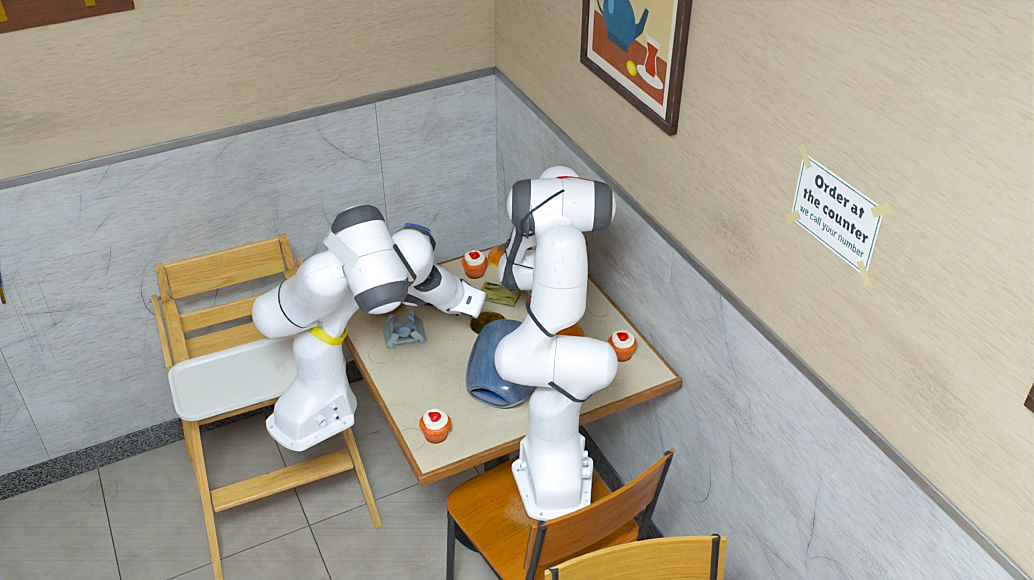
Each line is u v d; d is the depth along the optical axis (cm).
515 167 311.0
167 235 284.6
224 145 276.5
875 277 173.0
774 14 177.6
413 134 303.3
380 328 261.7
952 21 142.5
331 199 303.3
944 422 167.6
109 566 291.7
